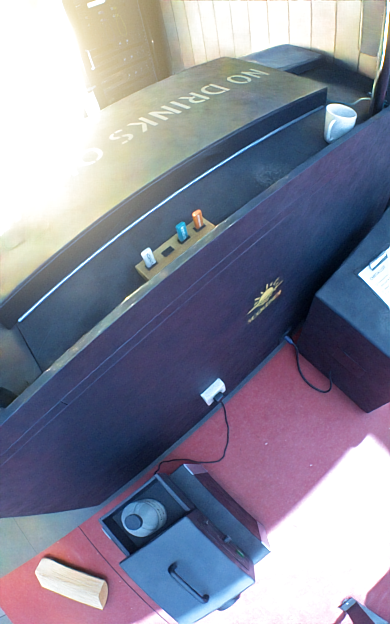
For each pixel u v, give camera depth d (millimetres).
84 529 1171
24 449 507
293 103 707
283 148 708
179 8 1249
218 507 839
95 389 557
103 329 466
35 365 533
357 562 948
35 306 582
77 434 622
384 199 1243
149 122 715
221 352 921
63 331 556
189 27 1350
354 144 646
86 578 995
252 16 1041
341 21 778
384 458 1147
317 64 947
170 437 1195
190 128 674
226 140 656
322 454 1211
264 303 908
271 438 1278
